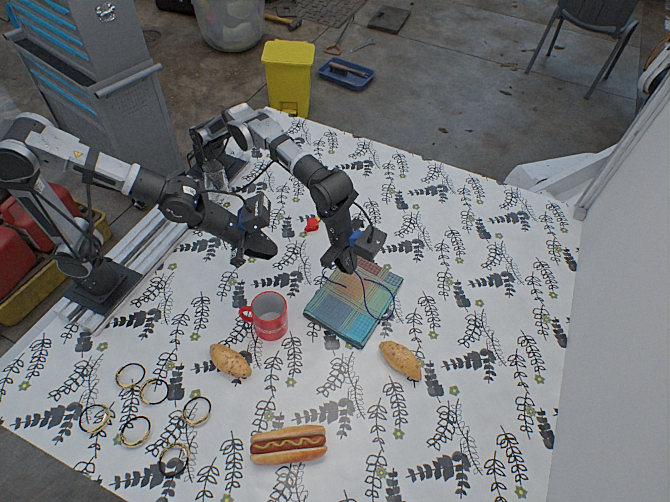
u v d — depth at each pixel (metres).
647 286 0.764
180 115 2.950
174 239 1.131
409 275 1.138
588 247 1.149
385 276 1.116
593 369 0.845
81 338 0.984
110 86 1.816
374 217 1.259
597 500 0.662
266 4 4.070
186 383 0.932
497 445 0.885
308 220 1.203
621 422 0.679
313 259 1.155
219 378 0.943
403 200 1.308
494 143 2.929
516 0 4.405
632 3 2.773
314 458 0.826
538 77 3.490
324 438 0.834
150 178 0.751
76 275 0.912
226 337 1.003
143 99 2.042
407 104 3.164
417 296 1.098
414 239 1.215
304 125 1.513
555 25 4.093
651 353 0.672
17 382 0.916
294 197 1.294
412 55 3.610
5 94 2.999
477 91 3.318
